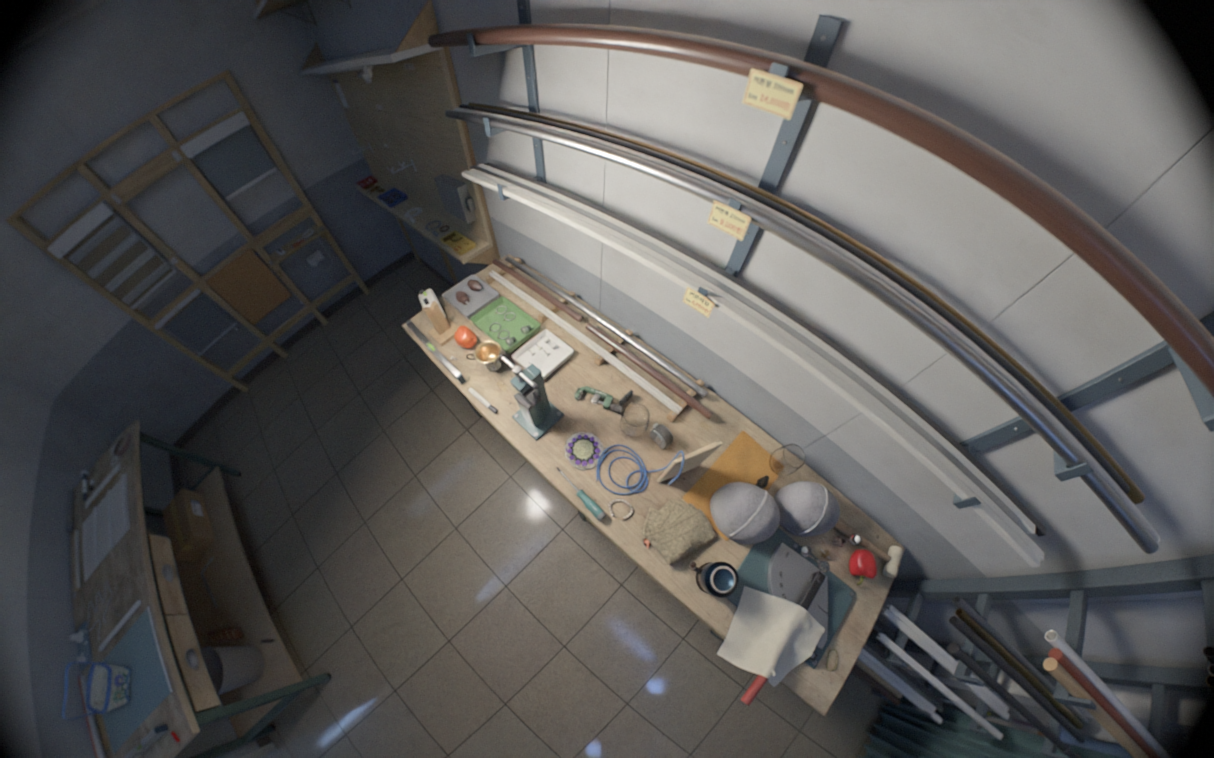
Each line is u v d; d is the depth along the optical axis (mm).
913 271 419
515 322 1206
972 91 206
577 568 1600
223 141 1093
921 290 375
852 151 372
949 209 319
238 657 964
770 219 428
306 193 1729
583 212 772
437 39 544
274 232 1670
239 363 1953
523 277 1270
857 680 1237
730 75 409
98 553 714
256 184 1434
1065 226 158
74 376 981
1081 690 217
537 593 1538
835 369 545
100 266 879
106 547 734
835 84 245
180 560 1266
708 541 827
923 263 398
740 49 285
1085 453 237
